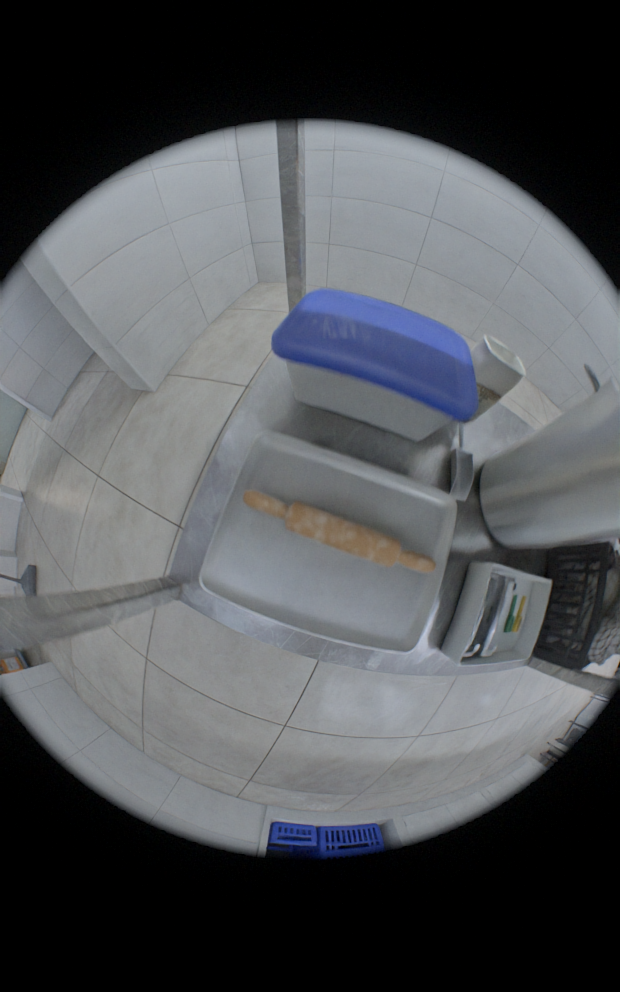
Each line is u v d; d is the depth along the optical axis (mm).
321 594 314
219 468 398
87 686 333
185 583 342
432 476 392
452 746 292
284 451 373
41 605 72
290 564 326
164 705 380
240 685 430
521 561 339
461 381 264
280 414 426
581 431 120
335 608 308
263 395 439
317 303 310
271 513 314
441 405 251
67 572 485
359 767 309
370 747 346
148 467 593
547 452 195
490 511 341
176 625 472
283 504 320
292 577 321
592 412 95
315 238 563
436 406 258
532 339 514
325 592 315
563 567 291
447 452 406
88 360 818
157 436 621
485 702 353
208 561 310
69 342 592
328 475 362
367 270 680
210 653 455
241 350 711
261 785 264
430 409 289
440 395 252
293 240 238
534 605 280
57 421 690
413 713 384
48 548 502
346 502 350
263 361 693
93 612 134
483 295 506
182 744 321
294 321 292
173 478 582
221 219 365
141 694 381
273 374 455
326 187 259
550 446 188
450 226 267
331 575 321
